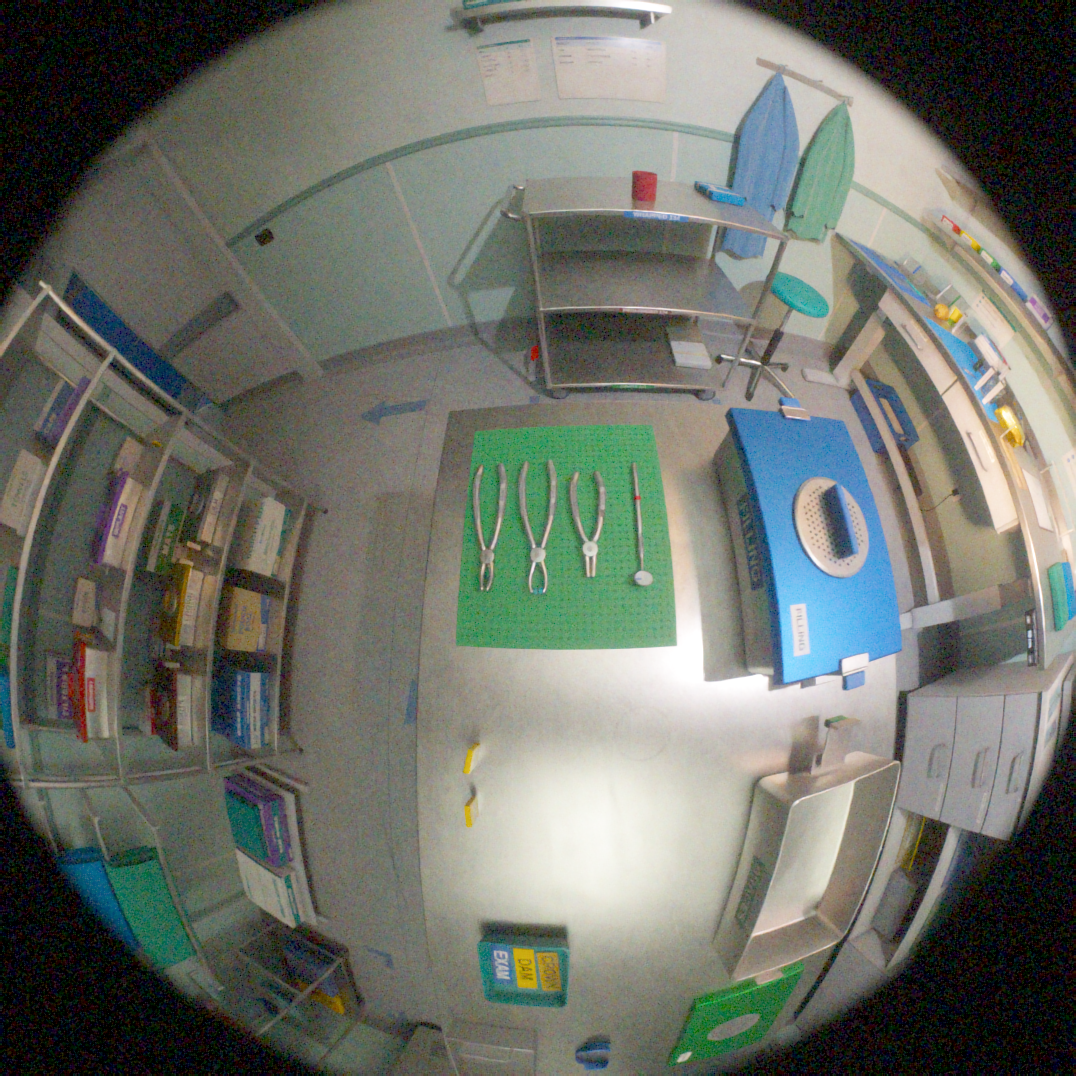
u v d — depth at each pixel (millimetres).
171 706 640
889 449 1042
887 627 220
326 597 1388
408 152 716
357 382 1854
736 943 141
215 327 1343
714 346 1578
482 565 393
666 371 1371
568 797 303
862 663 213
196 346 1421
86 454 482
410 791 1061
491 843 291
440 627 389
